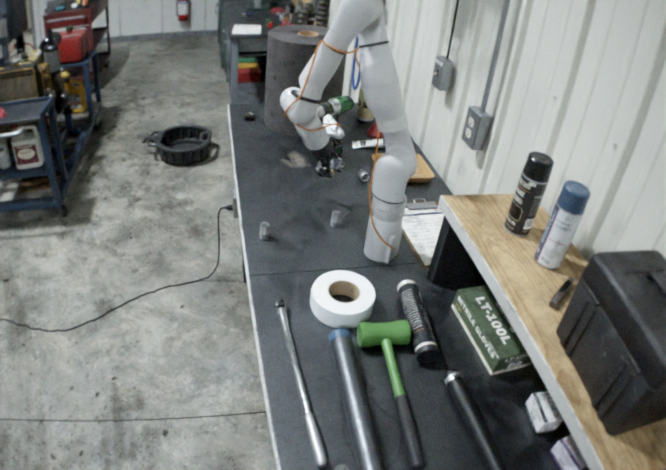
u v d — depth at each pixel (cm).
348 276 128.3
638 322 64.5
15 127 256.2
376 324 115.9
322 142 138.7
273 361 111.5
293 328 119.9
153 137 363.2
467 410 100.4
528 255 106.5
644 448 67.0
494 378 112.0
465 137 154.2
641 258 75.8
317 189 168.9
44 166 276.0
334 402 104.2
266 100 197.9
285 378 108.1
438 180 181.6
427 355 112.8
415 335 115.8
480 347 116.7
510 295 95.6
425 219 160.2
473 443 97.6
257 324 119.8
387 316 125.8
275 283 131.6
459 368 113.9
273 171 175.7
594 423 71.6
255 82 461.1
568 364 82.0
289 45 174.8
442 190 176.3
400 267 141.2
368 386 108.2
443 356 116.6
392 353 111.7
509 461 94.0
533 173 101.8
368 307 120.3
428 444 97.1
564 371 80.7
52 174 270.9
